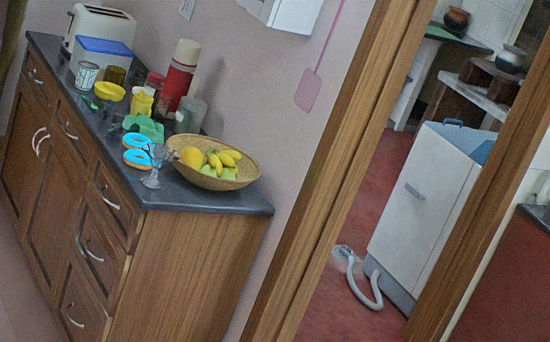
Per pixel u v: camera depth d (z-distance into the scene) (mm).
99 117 2825
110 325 2579
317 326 3659
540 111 3252
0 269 3219
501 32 6802
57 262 2942
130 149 2592
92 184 2720
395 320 3946
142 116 2857
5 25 3699
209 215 2543
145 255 2502
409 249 3979
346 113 2405
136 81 3282
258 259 2734
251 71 2848
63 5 3902
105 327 2573
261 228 2676
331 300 3913
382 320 3904
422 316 3694
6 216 3585
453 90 6561
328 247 2659
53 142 3061
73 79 3066
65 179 2941
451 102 6620
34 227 3175
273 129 2715
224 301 2765
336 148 2456
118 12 3397
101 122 2792
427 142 3930
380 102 2430
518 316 3403
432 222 3867
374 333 3770
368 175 5635
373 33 2325
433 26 6827
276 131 2700
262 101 2780
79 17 3226
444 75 6485
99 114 2849
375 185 5508
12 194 3442
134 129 2822
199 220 2534
